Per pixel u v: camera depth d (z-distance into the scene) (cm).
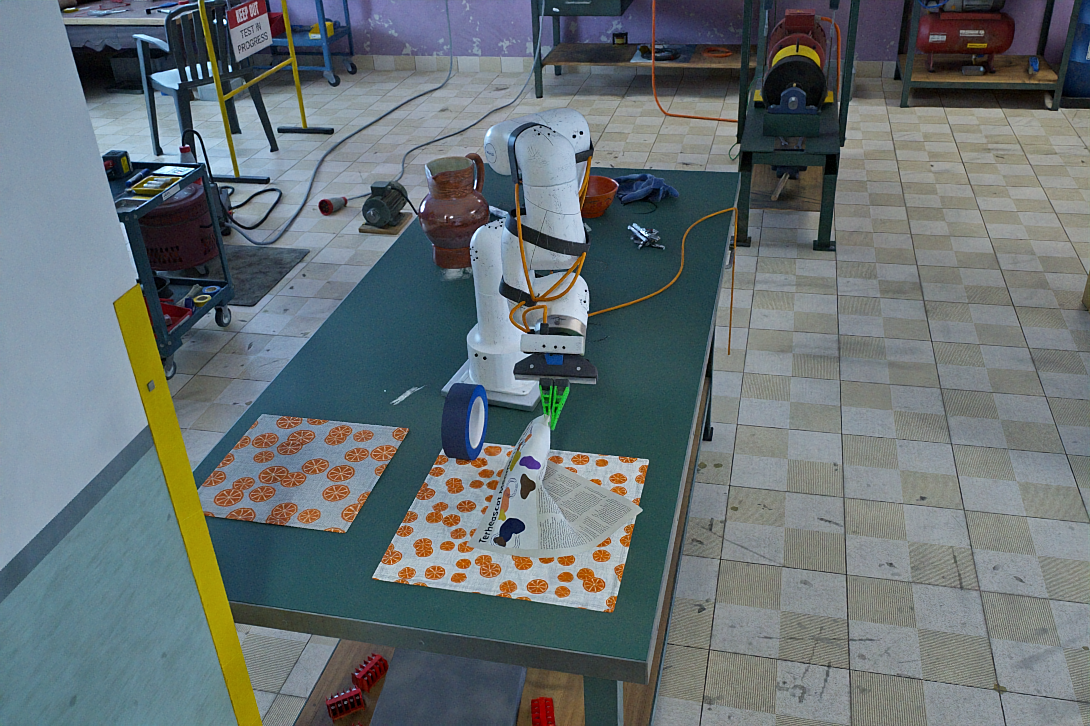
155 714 104.0
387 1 666.5
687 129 548.4
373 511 146.6
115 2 674.1
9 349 80.1
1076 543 250.0
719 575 246.0
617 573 132.8
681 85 624.4
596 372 145.6
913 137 520.0
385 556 137.8
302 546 140.6
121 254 92.8
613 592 129.8
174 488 103.8
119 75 692.0
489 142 146.7
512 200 251.1
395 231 438.9
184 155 410.5
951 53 567.1
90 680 93.3
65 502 88.0
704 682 217.5
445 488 150.4
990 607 232.7
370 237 438.5
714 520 263.9
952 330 344.8
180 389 334.3
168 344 331.0
